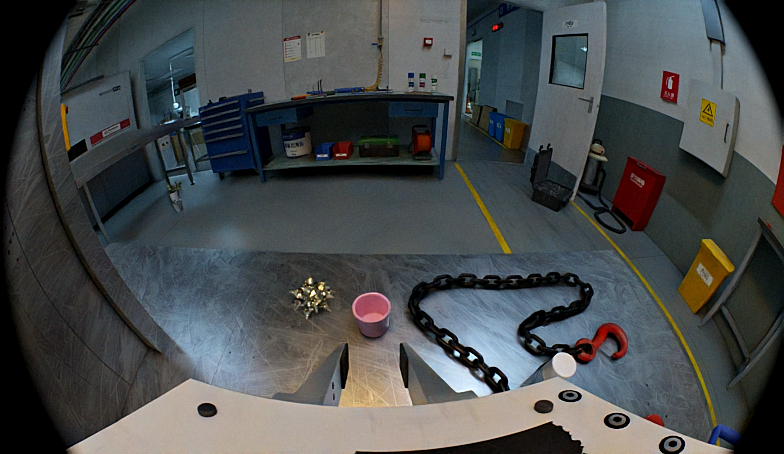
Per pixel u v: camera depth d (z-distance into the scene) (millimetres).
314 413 55
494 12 3611
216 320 307
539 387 64
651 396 169
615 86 1711
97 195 1510
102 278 143
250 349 277
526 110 3319
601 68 1288
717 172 673
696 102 663
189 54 4348
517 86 3470
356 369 272
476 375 263
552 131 2197
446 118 1917
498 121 3859
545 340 295
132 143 1355
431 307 356
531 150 2657
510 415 52
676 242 1210
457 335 314
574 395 52
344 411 58
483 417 53
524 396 61
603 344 257
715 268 624
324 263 433
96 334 125
